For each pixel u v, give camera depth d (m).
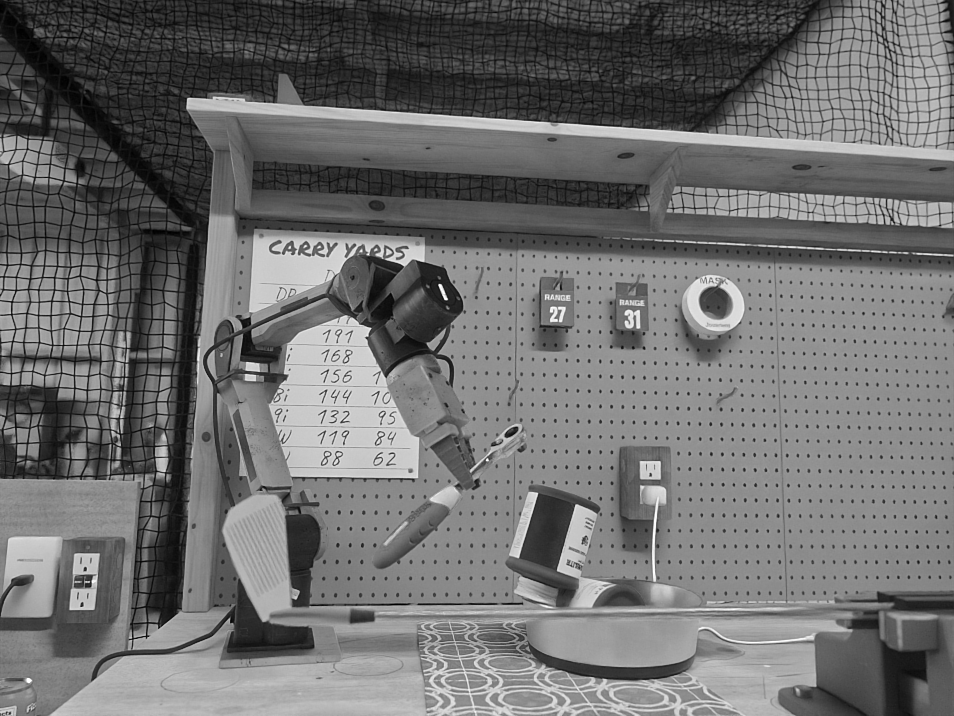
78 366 5.157
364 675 0.802
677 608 0.604
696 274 1.270
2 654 1.062
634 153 1.155
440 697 0.726
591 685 0.770
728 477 1.230
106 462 4.964
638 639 0.785
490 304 1.221
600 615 0.595
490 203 1.210
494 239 1.237
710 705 0.715
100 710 0.685
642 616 0.598
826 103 2.011
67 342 5.170
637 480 1.162
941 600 0.615
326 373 1.172
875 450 1.266
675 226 1.242
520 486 1.187
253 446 0.950
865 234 1.281
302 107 1.050
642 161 1.186
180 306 5.155
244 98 1.085
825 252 1.304
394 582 1.145
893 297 1.308
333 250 1.199
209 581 1.084
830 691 0.721
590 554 1.186
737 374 1.255
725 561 1.210
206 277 1.141
